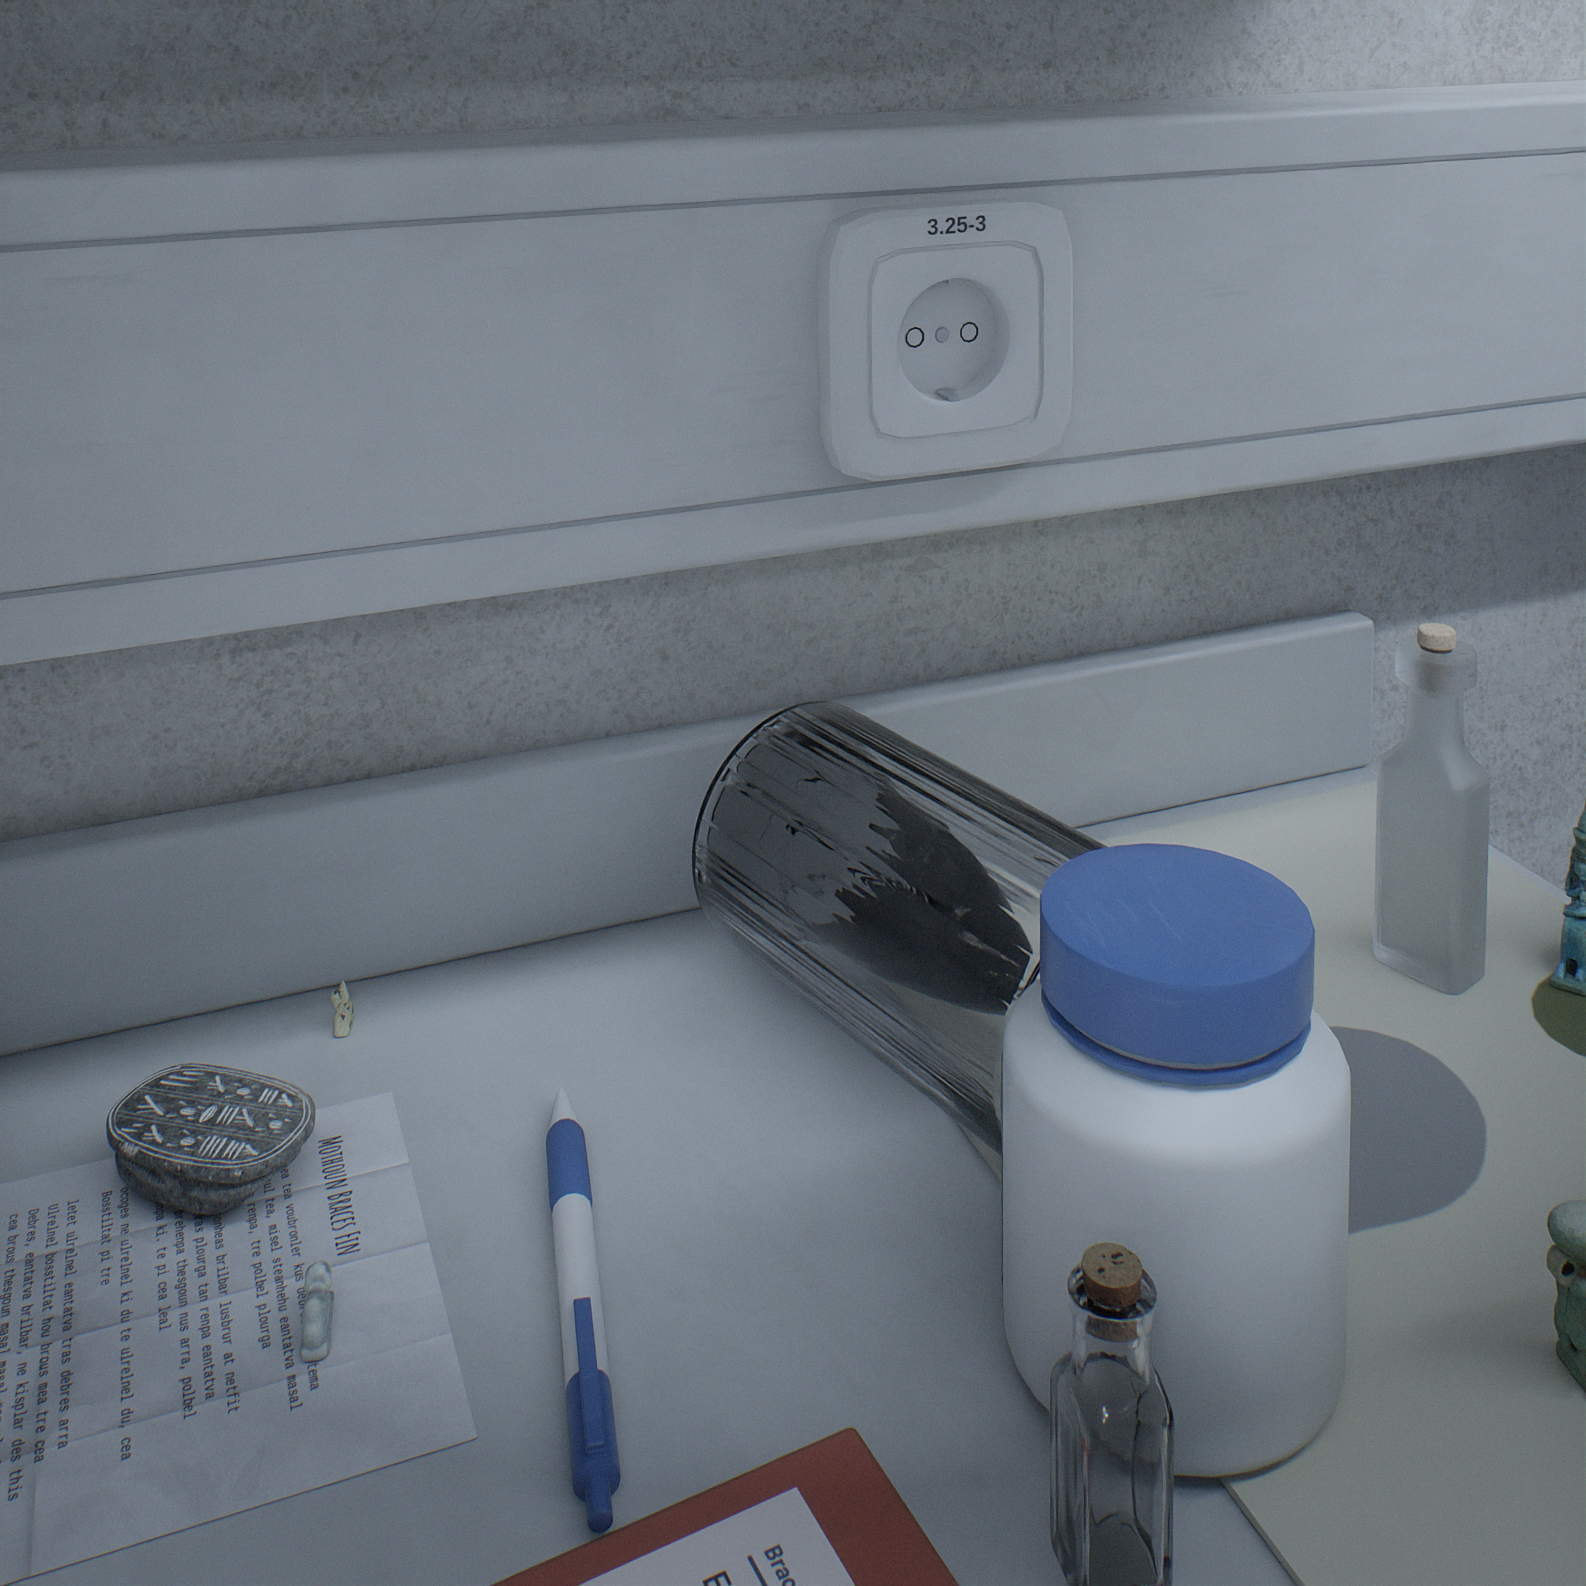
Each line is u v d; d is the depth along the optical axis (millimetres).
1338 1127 365
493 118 558
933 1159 464
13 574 461
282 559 485
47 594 464
